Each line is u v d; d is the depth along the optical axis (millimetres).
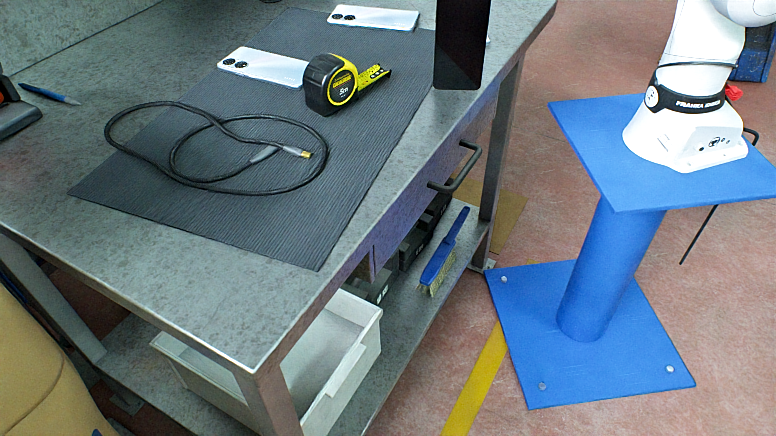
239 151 721
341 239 607
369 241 627
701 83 866
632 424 1295
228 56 889
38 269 984
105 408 1347
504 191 1887
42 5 881
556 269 1618
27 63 892
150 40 959
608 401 1337
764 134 2101
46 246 607
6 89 770
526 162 2005
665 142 949
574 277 1331
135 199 657
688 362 1409
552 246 1705
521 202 1846
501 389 1364
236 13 1032
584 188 1897
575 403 1327
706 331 1475
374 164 697
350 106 794
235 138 734
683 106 897
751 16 716
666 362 1393
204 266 582
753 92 2312
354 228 619
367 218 630
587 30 2748
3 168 708
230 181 678
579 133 1044
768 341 1450
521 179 1937
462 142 874
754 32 2502
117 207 647
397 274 1333
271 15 1024
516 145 2079
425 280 1264
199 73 874
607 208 1124
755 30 2495
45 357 660
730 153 978
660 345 1428
